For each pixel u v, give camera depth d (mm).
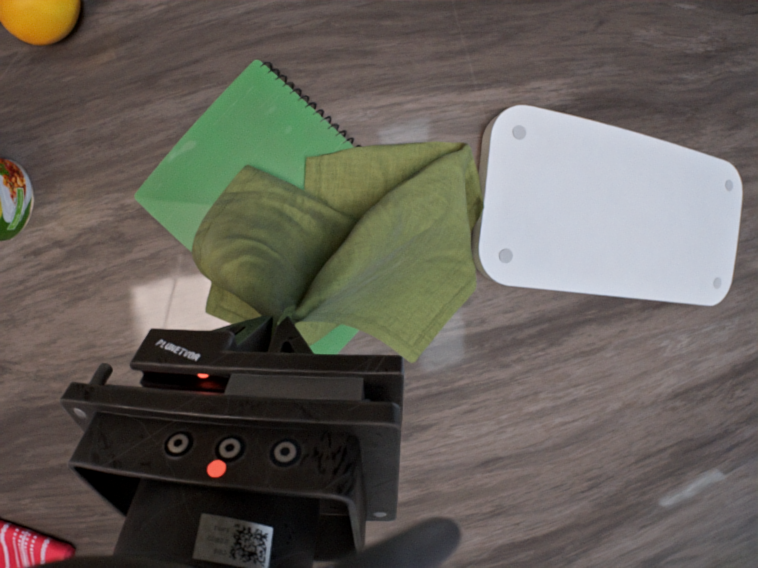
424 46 320
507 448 374
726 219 344
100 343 327
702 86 346
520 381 366
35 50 288
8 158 298
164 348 125
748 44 345
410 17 316
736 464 416
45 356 324
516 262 329
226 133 305
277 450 100
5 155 298
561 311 361
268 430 105
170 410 106
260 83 302
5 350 319
